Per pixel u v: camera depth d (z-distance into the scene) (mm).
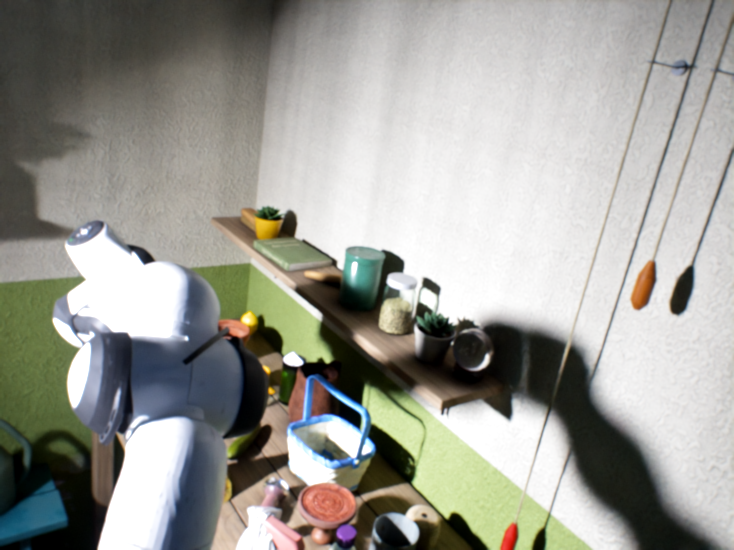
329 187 1680
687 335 916
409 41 1364
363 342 1288
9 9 1477
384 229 1497
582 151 1034
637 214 964
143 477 592
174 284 725
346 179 1611
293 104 1799
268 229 1762
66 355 1874
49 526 1728
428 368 1210
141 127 1752
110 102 1681
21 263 1704
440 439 1394
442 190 1319
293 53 1774
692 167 889
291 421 1578
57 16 1537
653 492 982
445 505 1399
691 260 902
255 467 1449
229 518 1287
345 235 1637
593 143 1016
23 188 1637
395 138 1433
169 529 588
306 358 1866
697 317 902
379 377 1566
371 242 1545
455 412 1346
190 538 599
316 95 1694
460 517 1361
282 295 1958
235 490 1367
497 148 1185
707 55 859
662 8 905
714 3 846
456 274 1306
